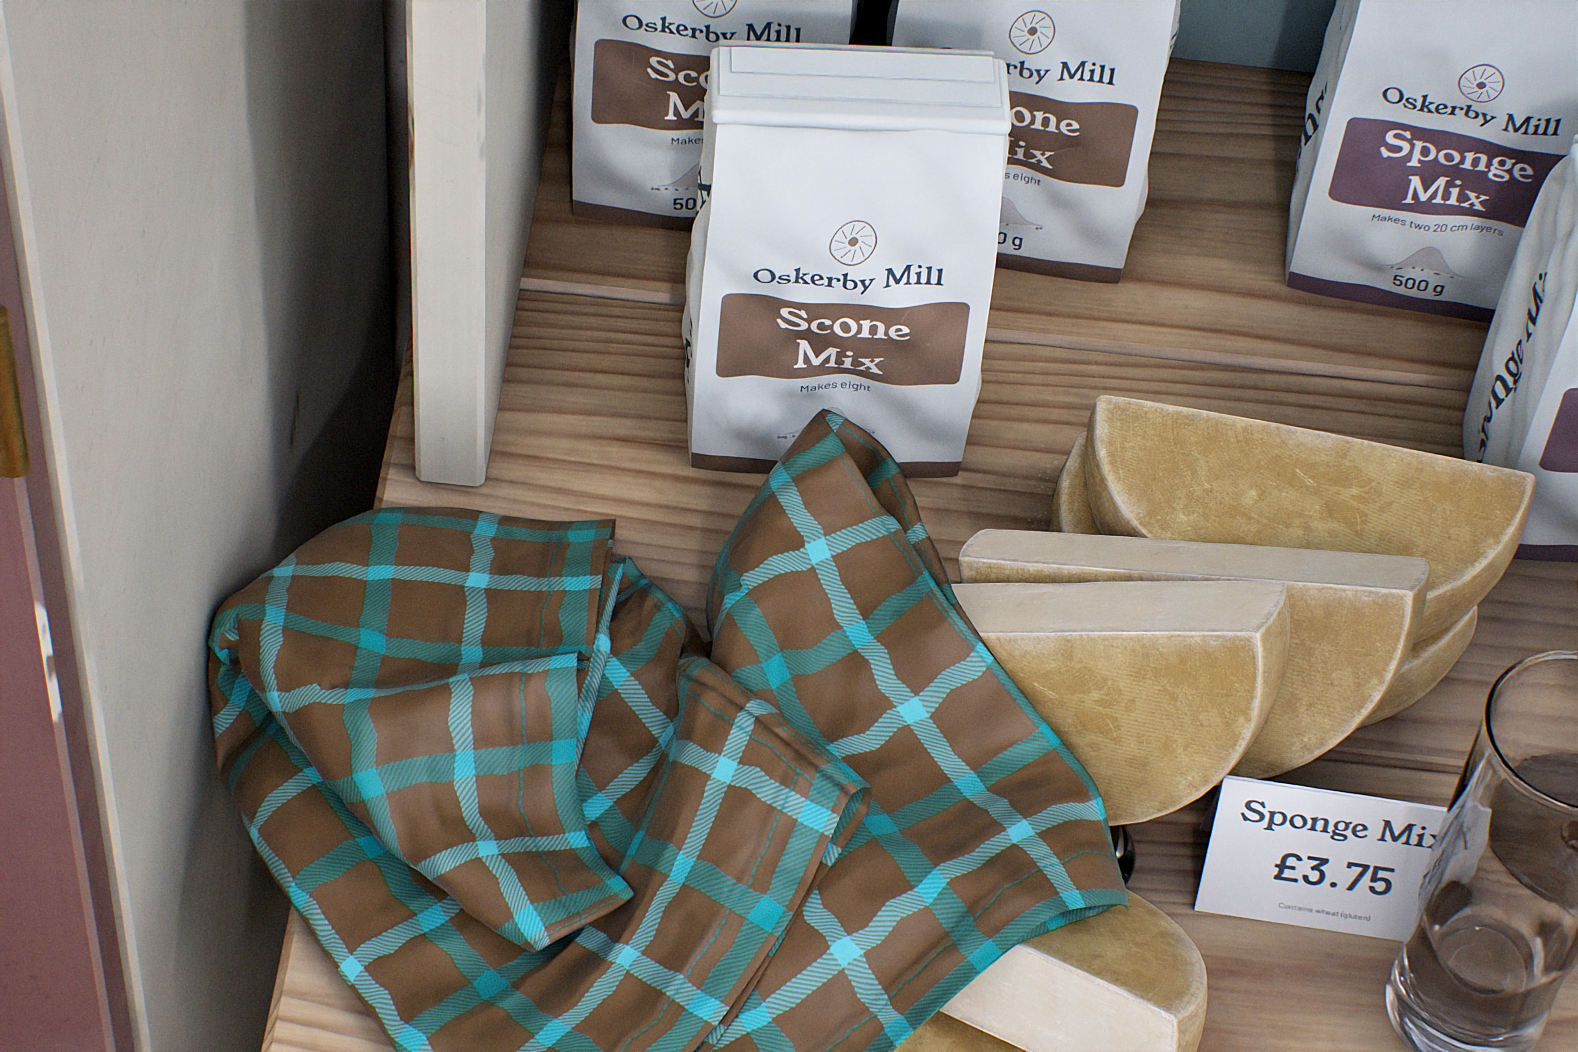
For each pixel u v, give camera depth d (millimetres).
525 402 1131
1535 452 1074
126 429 877
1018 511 1117
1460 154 1127
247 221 1029
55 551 821
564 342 1149
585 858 1003
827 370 1081
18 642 825
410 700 1004
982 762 991
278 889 1258
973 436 1136
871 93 1022
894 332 1062
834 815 960
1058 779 980
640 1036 949
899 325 1059
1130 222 1158
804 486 1036
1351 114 1121
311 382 1202
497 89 1007
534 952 980
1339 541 1045
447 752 1003
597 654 1044
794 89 1021
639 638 1049
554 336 1150
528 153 1138
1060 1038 935
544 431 1123
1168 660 977
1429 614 1041
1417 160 1133
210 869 1093
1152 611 985
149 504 920
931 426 1101
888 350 1071
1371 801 995
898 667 1004
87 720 886
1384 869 1008
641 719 1034
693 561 1094
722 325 1062
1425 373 1168
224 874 1123
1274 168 1226
